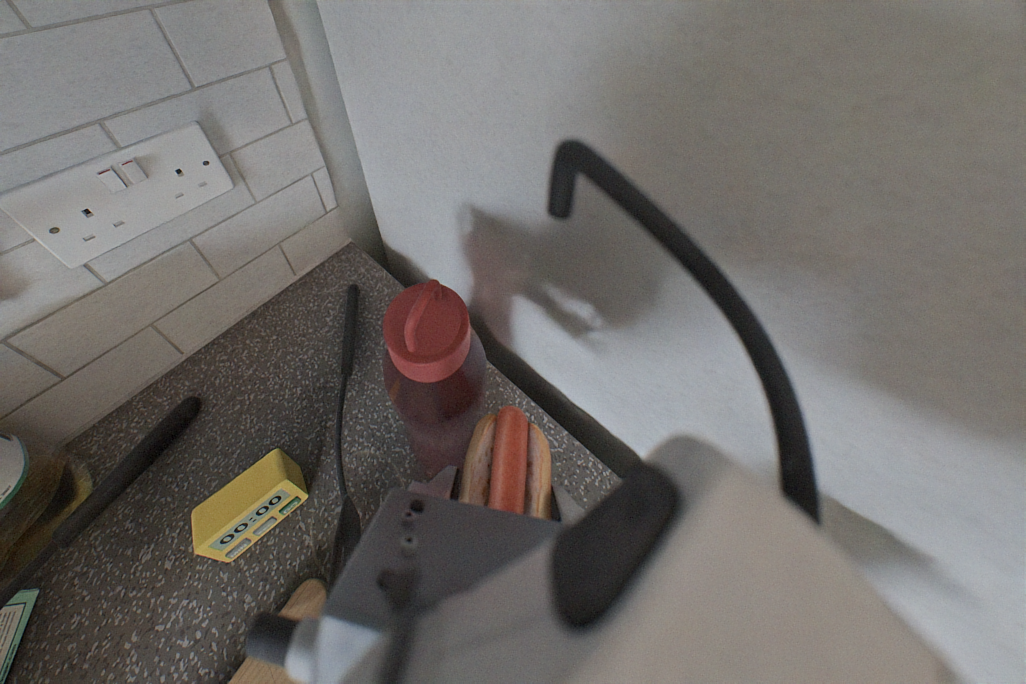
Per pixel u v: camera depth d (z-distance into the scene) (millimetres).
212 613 261
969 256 116
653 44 152
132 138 311
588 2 163
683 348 221
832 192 133
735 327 98
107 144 300
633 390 277
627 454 330
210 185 364
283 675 226
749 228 160
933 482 156
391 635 67
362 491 309
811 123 128
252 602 264
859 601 53
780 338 174
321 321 446
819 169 133
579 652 51
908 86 108
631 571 56
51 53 259
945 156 110
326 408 365
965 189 110
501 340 407
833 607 52
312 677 93
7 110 253
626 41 159
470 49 228
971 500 149
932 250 122
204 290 412
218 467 333
